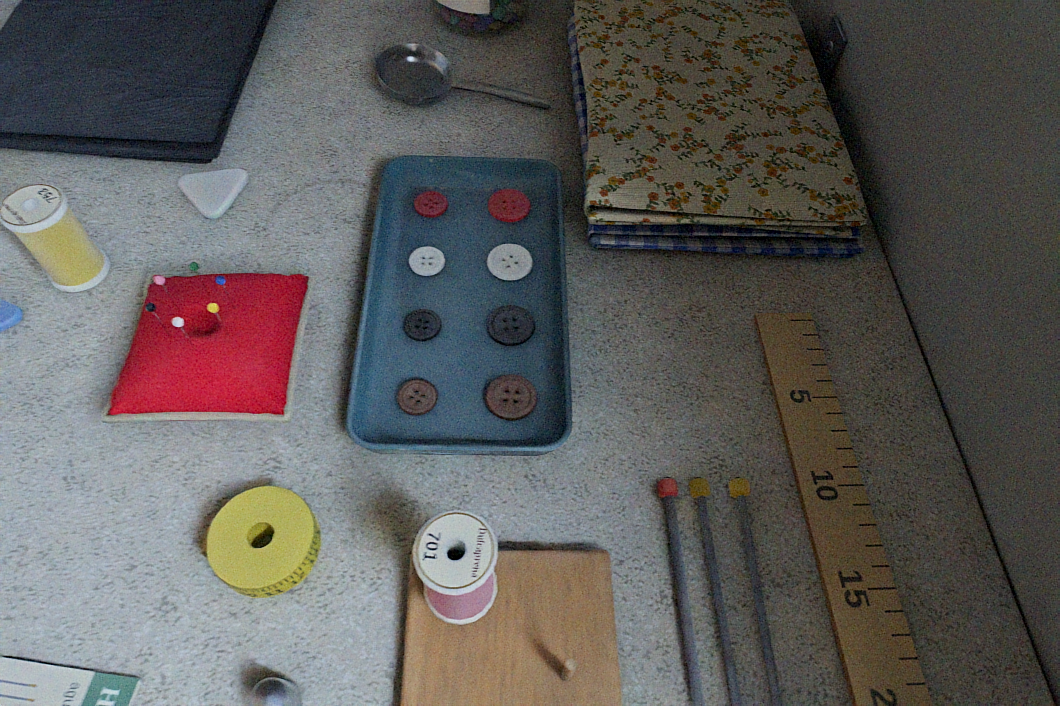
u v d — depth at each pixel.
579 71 0.502
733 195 0.416
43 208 0.364
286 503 0.324
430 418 0.365
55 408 0.362
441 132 0.485
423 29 0.547
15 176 0.447
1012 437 0.337
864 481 0.359
